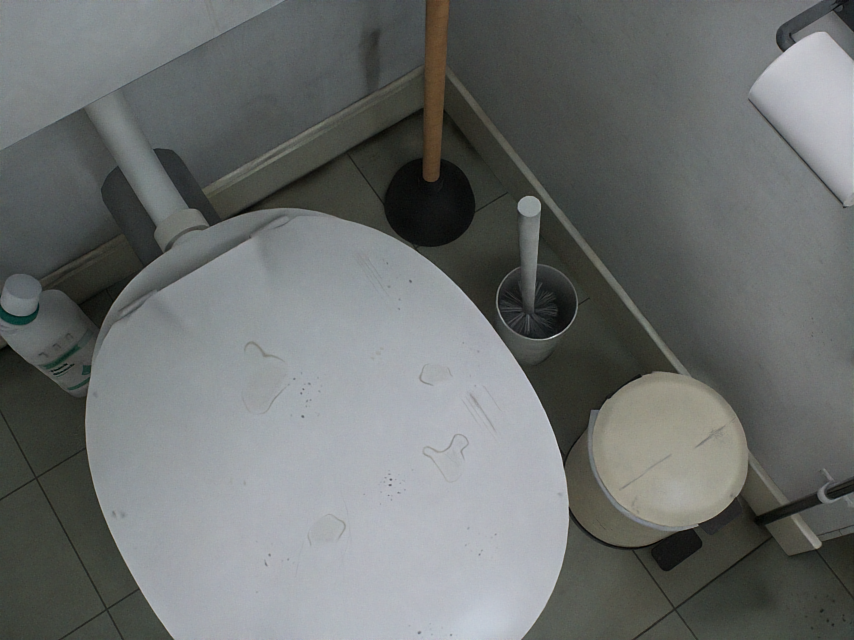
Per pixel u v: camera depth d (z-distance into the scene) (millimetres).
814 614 1217
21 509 1243
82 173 1120
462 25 1249
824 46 615
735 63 800
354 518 806
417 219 1336
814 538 1154
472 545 802
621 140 1045
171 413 835
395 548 799
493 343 868
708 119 879
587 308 1349
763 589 1226
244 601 785
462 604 788
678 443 1017
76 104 721
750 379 1087
